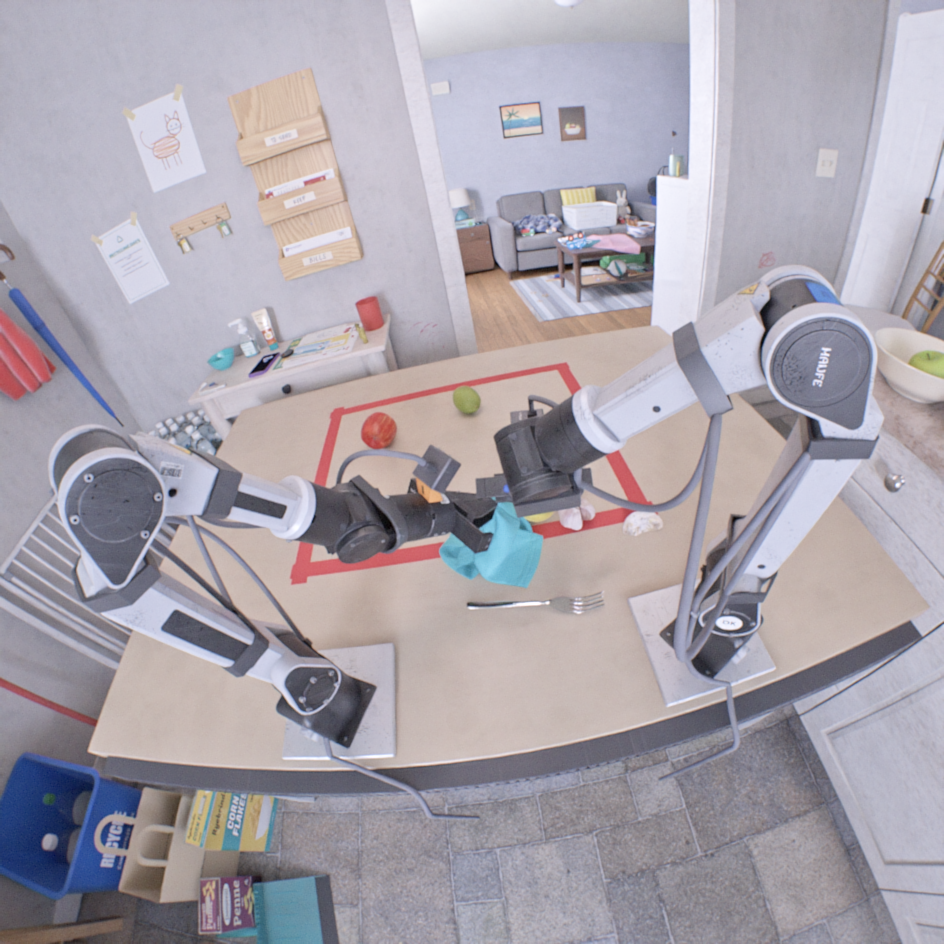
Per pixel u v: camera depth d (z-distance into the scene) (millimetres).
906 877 390
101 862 576
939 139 1062
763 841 660
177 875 609
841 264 1381
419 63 896
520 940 623
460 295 1418
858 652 378
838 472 217
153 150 929
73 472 162
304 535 340
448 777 394
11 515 911
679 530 587
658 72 3171
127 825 691
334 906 714
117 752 430
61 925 495
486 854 789
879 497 542
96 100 780
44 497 1050
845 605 425
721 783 795
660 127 3581
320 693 369
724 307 225
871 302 1826
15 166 819
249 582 657
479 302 3604
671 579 529
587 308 3114
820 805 672
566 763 385
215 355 1383
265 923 674
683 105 3401
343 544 385
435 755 413
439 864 783
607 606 522
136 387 1476
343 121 995
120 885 551
